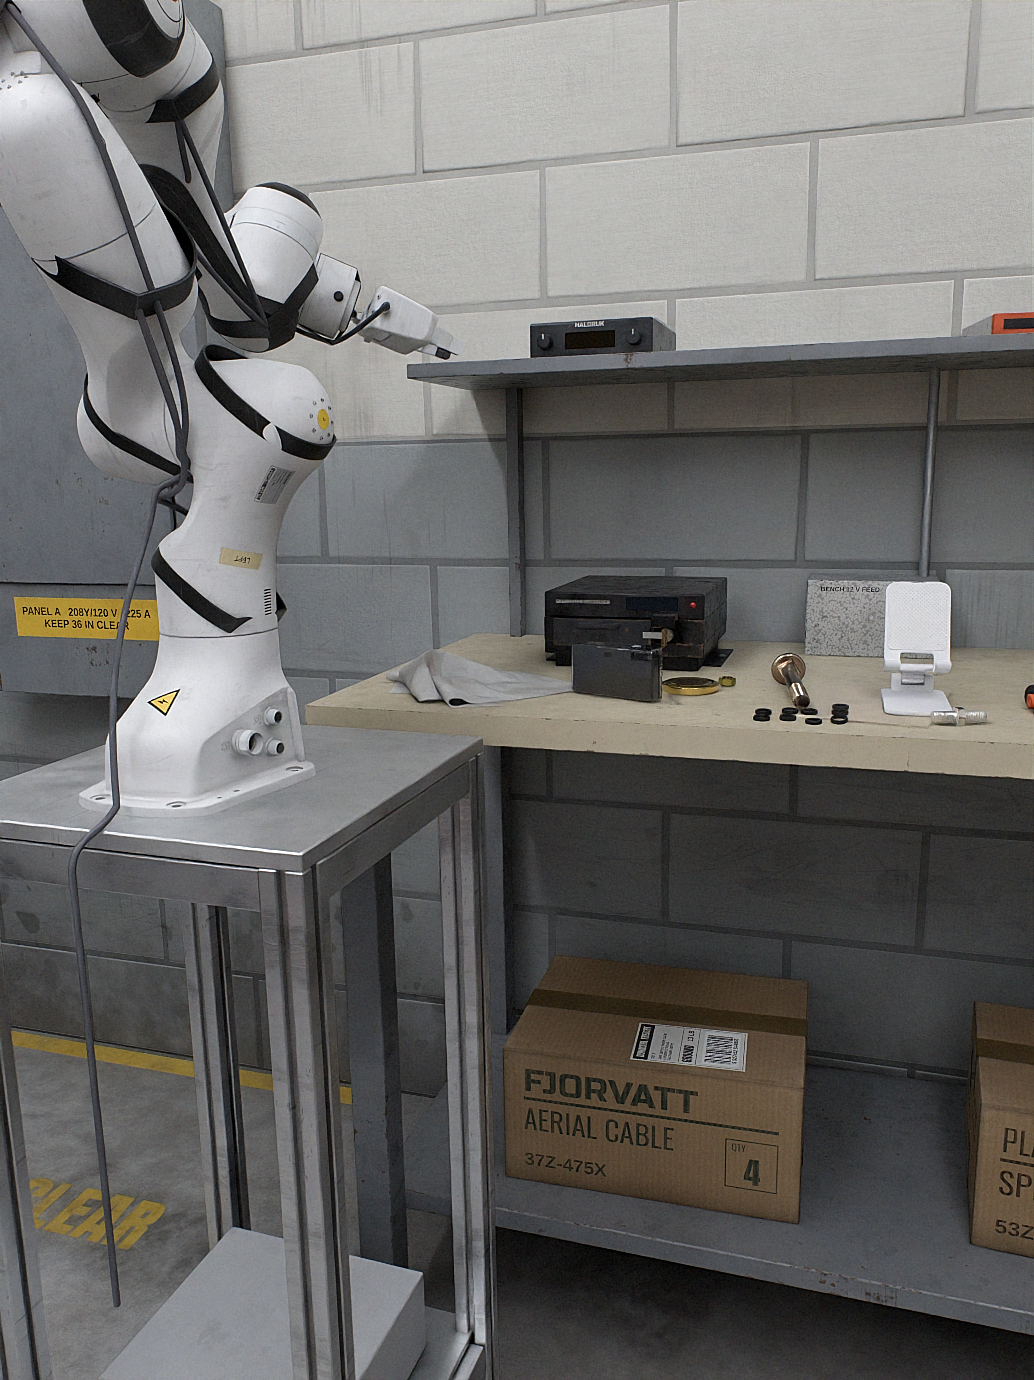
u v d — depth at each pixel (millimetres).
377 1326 1189
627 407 1700
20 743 2197
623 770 1818
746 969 1822
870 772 1695
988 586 1591
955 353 1313
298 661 1966
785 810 1749
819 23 1515
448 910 1201
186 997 2195
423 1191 1489
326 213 1786
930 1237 1384
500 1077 1766
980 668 1448
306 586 1931
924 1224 1408
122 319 869
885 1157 1545
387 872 1381
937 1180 1494
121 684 1900
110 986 2250
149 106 954
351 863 914
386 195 1749
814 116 1540
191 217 1036
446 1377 1244
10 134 774
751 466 1660
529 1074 1472
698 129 1589
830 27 1512
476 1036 1221
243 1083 2125
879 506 1616
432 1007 2024
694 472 1687
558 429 1740
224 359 1007
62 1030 2314
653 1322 1513
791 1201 1405
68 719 2149
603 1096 1449
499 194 1695
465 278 1737
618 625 1439
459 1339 1298
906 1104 1673
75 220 811
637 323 1442
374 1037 1394
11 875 935
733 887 1800
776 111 1553
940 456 1577
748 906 1798
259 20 1757
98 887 905
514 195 1688
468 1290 1301
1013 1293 1288
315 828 889
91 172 802
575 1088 1458
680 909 1835
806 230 1574
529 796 1881
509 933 1886
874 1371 1424
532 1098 1478
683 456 1688
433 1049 2041
